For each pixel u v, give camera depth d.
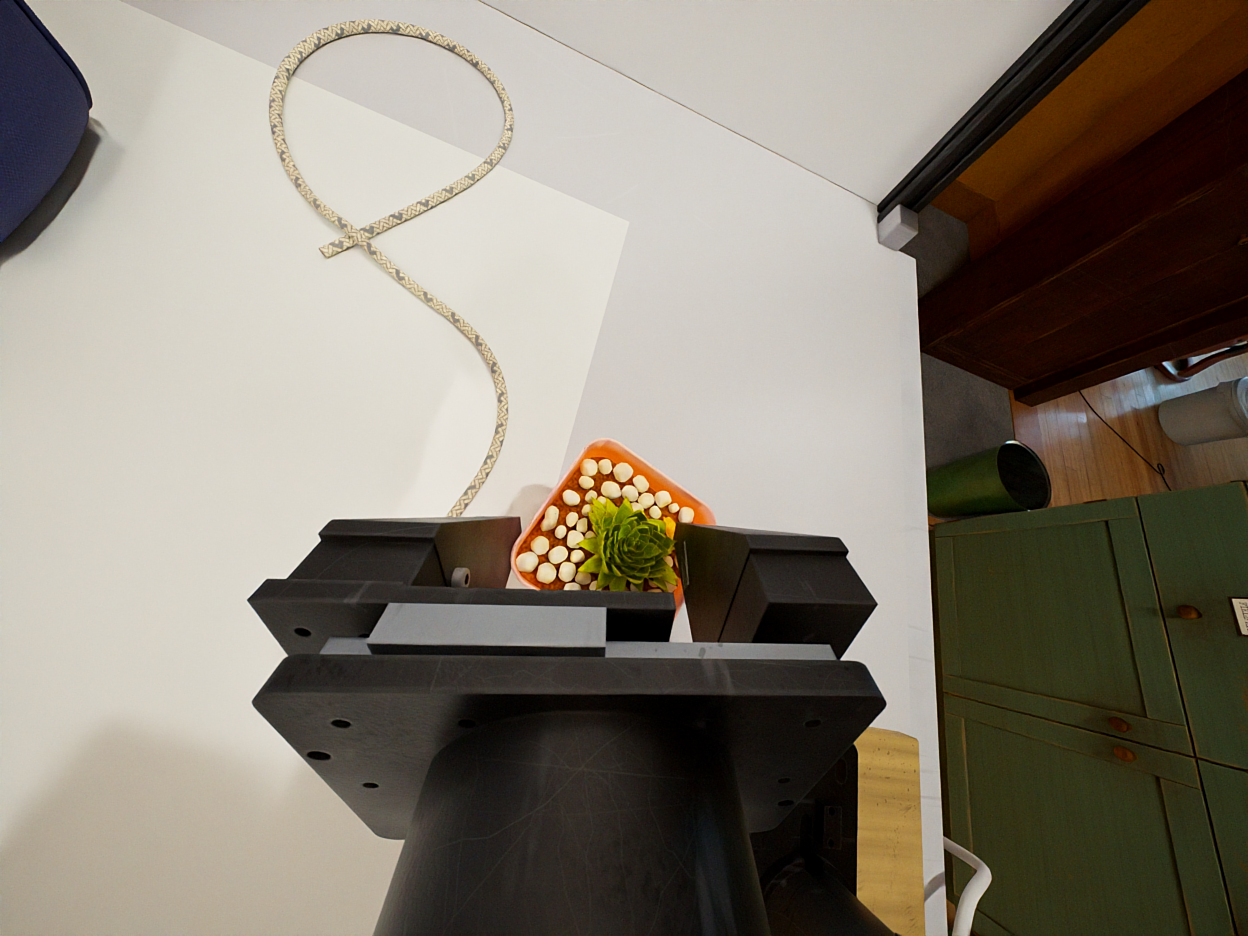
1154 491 2.081
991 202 2.124
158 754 0.178
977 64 0.334
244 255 0.244
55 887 0.160
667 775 0.059
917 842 0.251
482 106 0.329
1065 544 1.077
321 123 0.282
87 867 0.164
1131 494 2.015
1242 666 0.770
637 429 0.291
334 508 0.222
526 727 0.062
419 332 0.262
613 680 0.062
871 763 0.256
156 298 0.224
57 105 0.203
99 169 0.233
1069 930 0.889
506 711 0.062
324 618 0.072
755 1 0.326
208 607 0.196
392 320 0.259
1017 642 1.118
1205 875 0.748
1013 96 0.327
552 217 0.318
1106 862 0.865
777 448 0.322
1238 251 1.198
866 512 0.331
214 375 0.223
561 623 0.070
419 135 0.303
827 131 0.398
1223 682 0.785
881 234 0.433
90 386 0.205
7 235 0.203
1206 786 0.772
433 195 0.284
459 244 0.288
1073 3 0.293
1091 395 2.152
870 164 0.417
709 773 0.064
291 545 0.212
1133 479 2.055
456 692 0.059
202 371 0.221
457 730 0.065
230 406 0.221
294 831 0.184
